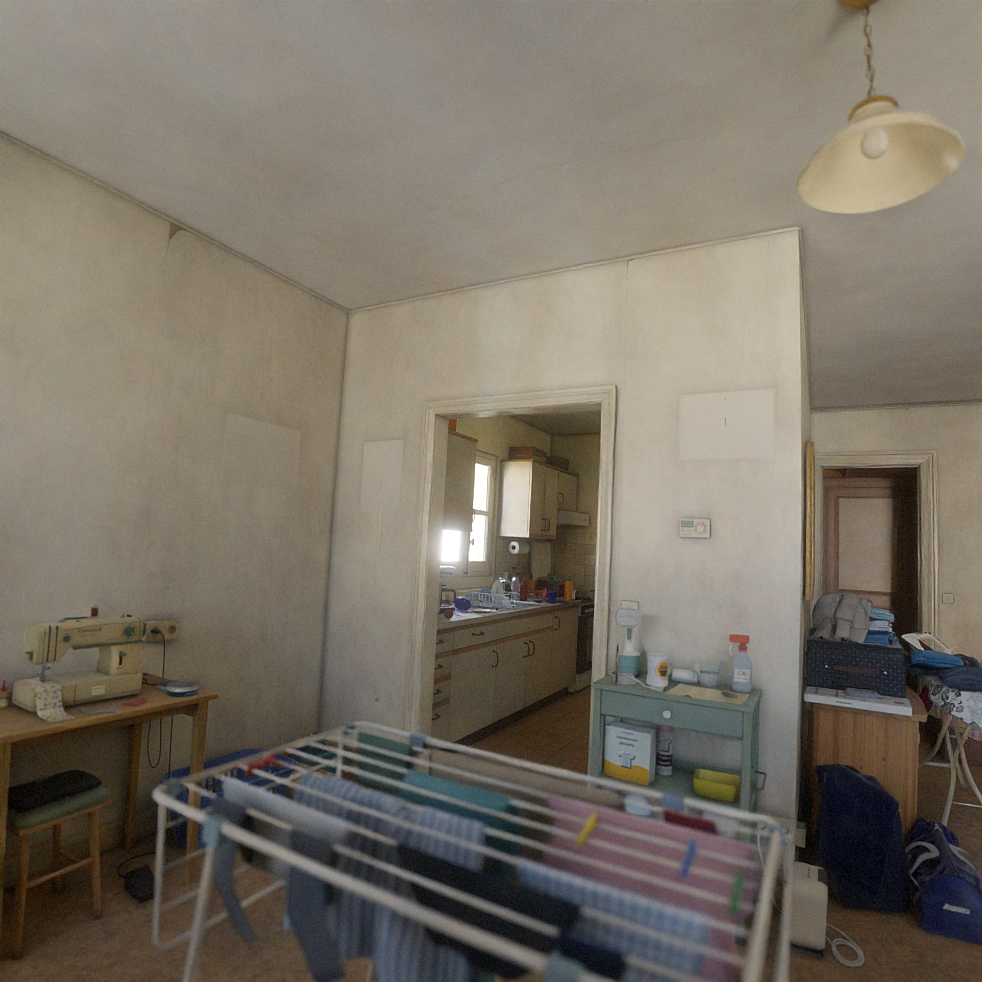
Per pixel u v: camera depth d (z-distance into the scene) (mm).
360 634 3393
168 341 2659
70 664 2290
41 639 1916
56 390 2249
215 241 2852
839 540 6237
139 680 2178
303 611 3379
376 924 1015
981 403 4827
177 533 2704
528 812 1121
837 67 1629
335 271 3149
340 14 1552
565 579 6230
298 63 1729
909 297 3059
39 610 2195
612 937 741
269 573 3169
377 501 3433
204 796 2393
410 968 934
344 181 2332
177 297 2694
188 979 874
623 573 2694
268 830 972
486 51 1662
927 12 1423
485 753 1256
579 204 2419
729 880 798
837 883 2265
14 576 2122
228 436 2944
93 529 2375
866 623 2987
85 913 1962
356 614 3422
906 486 5926
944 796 3363
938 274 2787
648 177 2212
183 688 2200
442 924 674
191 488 2766
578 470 6296
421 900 817
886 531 6034
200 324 2801
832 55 1589
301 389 3366
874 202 1471
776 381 2463
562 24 1557
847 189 1474
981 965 1881
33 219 2161
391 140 2073
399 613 3275
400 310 3502
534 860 1101
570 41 1612
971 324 3338
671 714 2206
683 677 2421
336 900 1016
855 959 1928
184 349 2730
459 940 783
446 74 1756
